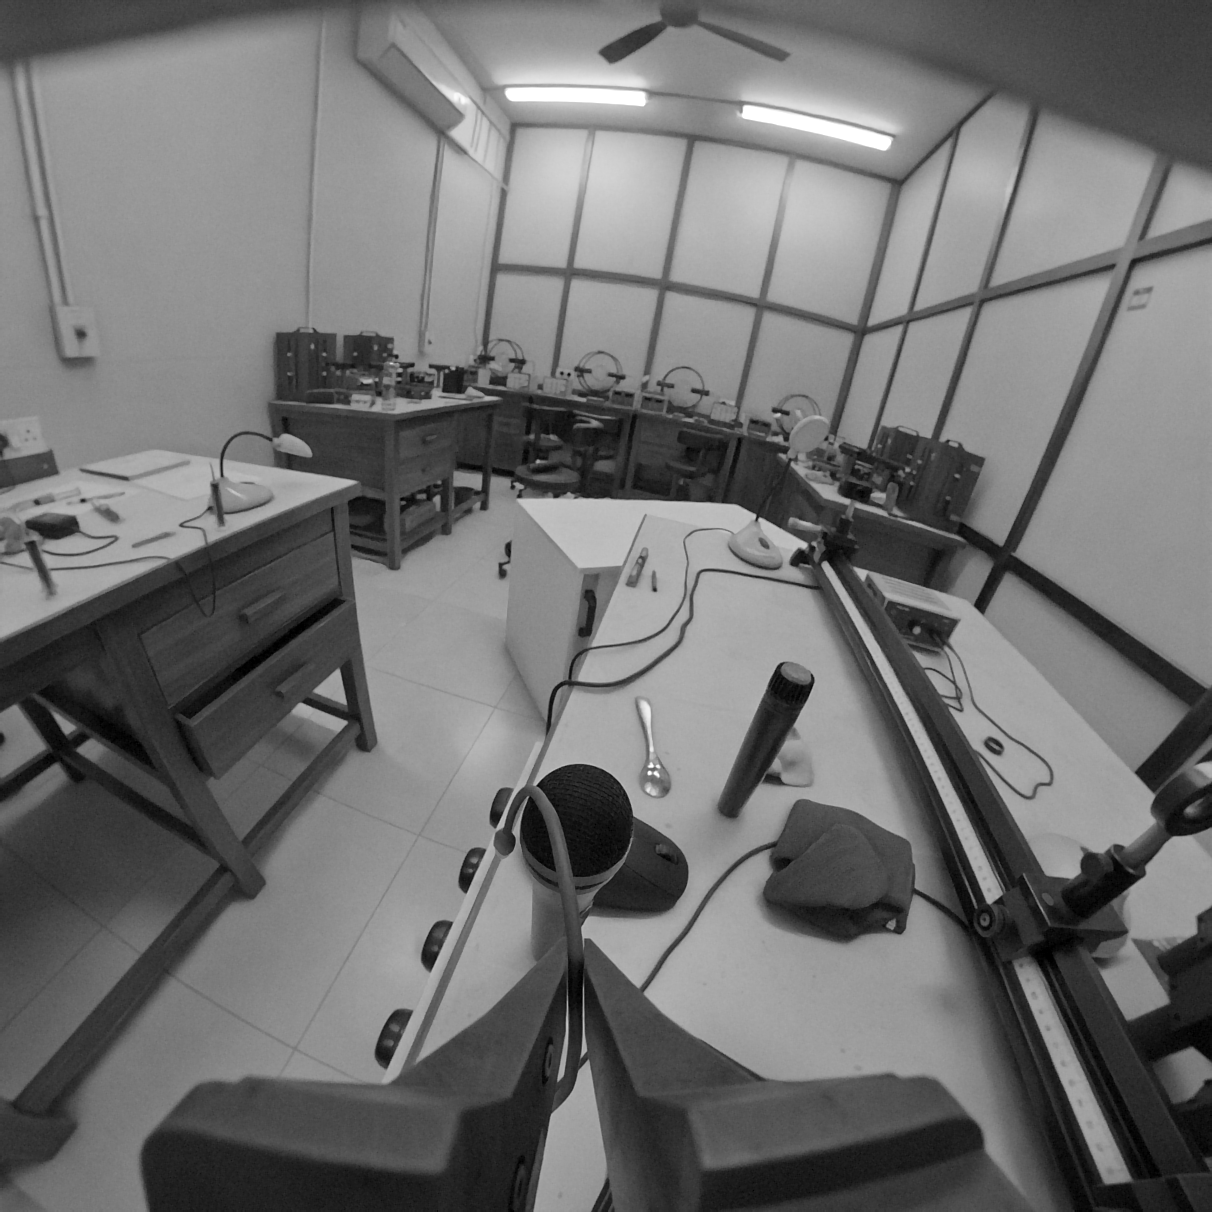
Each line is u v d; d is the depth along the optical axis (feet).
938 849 1.182
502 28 6.641
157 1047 1.854
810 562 2.977
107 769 3.368
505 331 14.141
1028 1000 0.639
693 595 2.483
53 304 3.305
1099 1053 0.497
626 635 2.017
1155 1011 0.638
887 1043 0.707
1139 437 3.201
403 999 2.598
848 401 12.872
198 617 2.193
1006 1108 0.577
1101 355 3.679
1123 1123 0.416
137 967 1.916
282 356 6.676
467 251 11.508
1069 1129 0.452
